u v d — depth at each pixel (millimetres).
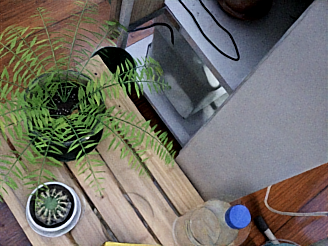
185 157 742
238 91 479
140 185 756
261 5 902
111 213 726
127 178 755
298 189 1320
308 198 1317
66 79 639
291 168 472
